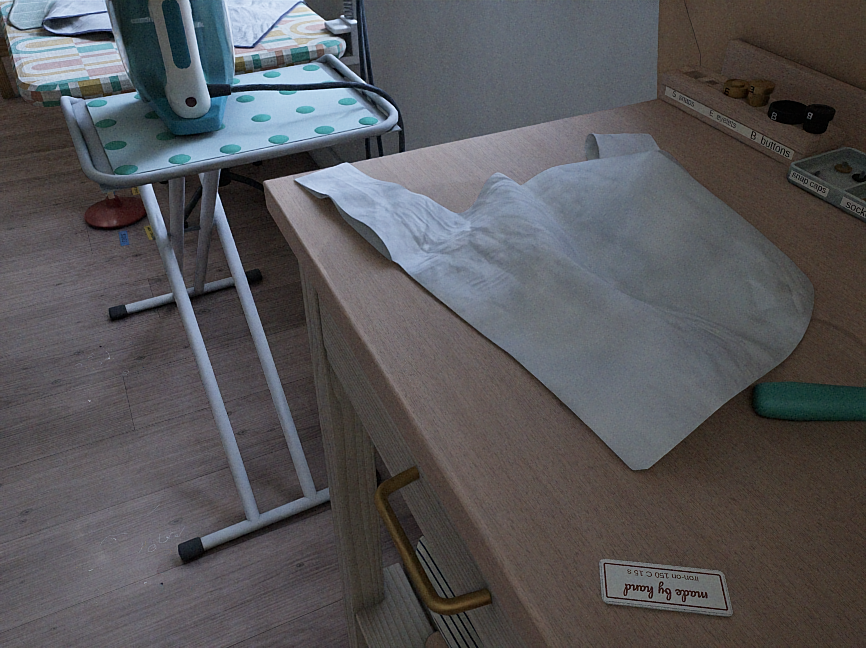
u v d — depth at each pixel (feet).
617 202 1.848
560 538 1.242
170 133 2.416
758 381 1.542
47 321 6.294
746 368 1.472
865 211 2.011
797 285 1.710
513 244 1.746
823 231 1.998
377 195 2.072
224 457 5.133
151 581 4.396
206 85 2.313
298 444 4.766
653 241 1.731
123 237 7.321
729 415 1.466
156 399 5.572
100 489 4.920
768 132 2.314
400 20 5.426
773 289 1.680
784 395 1.417
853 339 1.649
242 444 5.226
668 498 1.308
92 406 5.515
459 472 1.351
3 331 6.189
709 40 2.850
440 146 2.398
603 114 2.597
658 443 1.355
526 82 4.101
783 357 1.579
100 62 2.792
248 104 2.614
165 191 8.046
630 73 3.306
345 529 3.066
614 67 3.393
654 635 1.112
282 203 2.109
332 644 4.096
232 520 4.728
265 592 4.339
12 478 4.993
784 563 1.209
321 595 4.324
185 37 2.123
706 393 1.383
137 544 4.592
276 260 7.023
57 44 2.939
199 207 7.785
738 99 2.448
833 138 2.245
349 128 2.464
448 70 4.934
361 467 2.881
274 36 3.039
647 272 1.743
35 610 4.258
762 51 2.609
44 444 5.226
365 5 5.973
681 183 1.737
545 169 2.276
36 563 4.492
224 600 4.300
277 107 2.595
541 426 1.440
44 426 5.359
